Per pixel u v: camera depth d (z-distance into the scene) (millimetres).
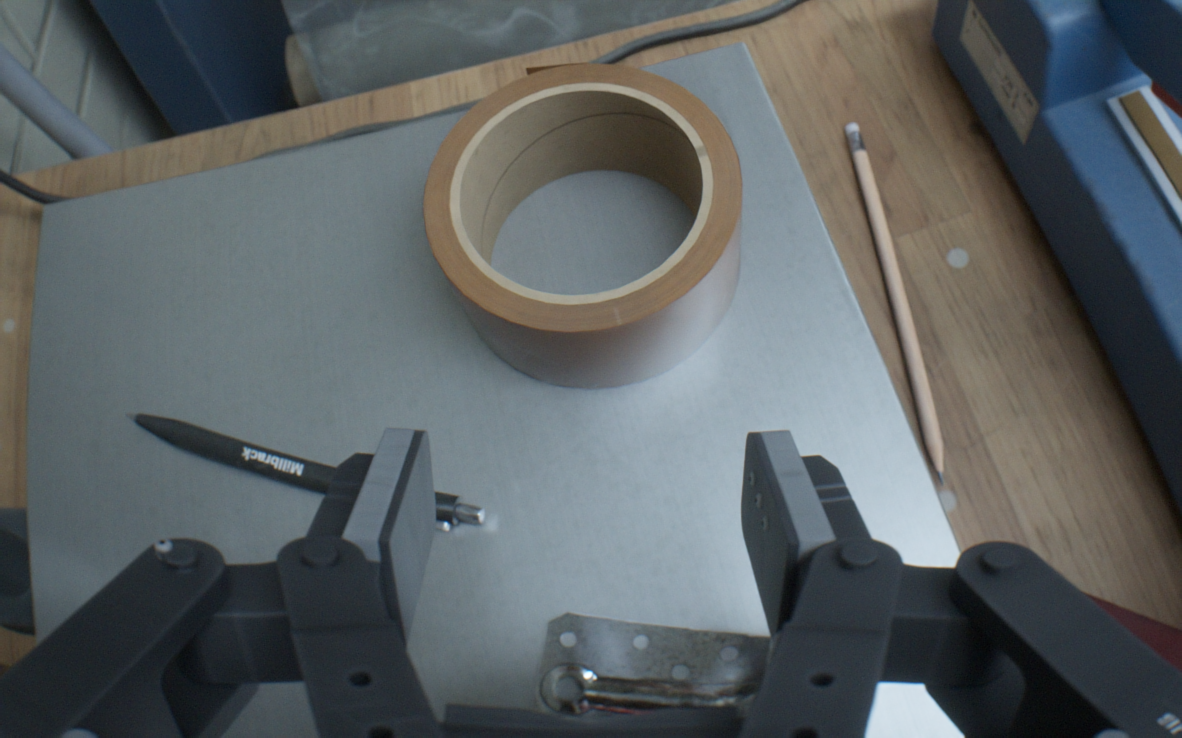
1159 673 68
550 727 74
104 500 260
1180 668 218
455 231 282
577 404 287
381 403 290
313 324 313
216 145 494
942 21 475
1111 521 308
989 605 89
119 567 242
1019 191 431
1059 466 332
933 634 95
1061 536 309
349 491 126
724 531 252
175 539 98
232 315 316
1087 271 366
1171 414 304
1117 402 347
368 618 89
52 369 297
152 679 73
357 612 90
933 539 241
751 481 137
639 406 285
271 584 98
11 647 279
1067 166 372
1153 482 316
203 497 264
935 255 414
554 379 288
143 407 288
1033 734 74
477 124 310
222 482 268
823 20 521
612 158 345
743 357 294
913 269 410
